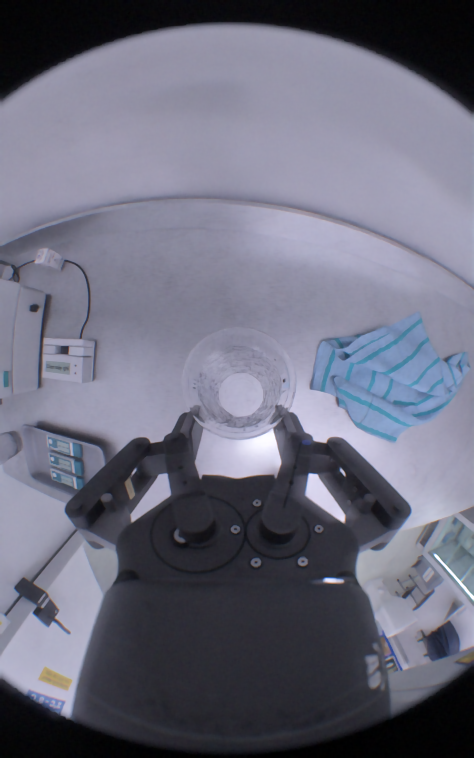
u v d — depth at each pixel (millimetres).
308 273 346
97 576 811
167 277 351
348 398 359
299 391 373
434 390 343
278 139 145
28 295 294
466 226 143
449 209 137
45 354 332
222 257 345
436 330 349
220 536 61
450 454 387
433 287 330
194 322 361
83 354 333
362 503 70
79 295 355
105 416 385
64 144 106
